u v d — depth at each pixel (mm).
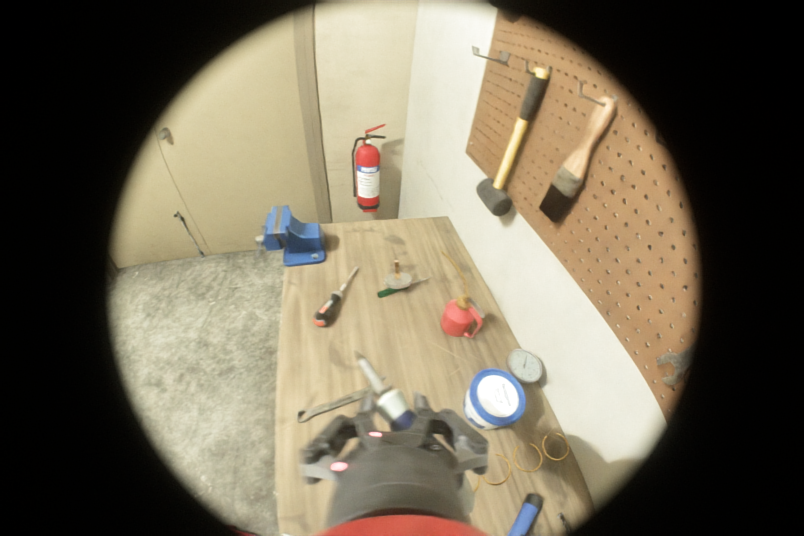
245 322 1629
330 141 1453
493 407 488
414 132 1348
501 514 437
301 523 403
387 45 1143
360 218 1911
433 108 1058
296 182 1714
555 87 429
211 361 1434
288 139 1492
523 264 645
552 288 557
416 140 1333
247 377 1403
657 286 317
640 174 316
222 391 1333
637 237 341
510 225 676
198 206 1648
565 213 468
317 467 165
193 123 1263
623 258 366
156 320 1555
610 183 368
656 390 320
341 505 108
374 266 833
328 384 579
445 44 853
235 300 1730
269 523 973
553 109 447
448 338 684
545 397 598
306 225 823
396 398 256
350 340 656
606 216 385
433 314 731
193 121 1254
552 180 486
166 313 1600
